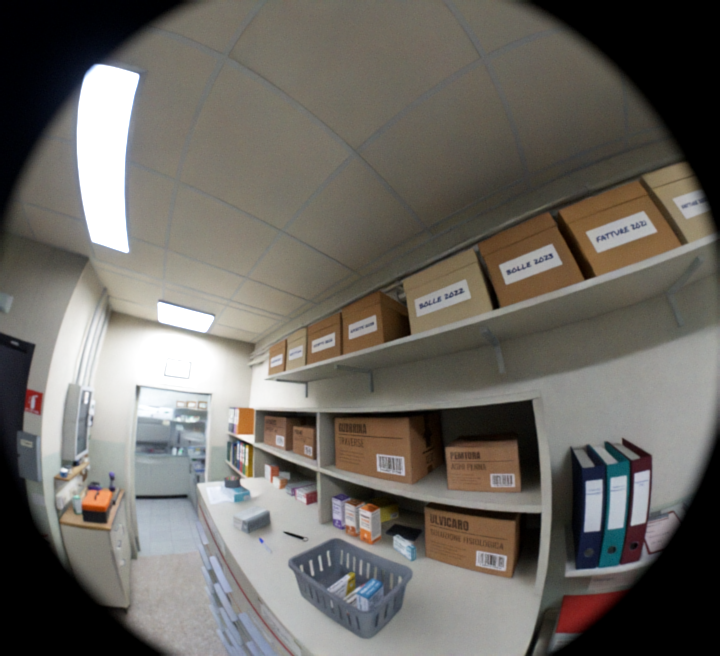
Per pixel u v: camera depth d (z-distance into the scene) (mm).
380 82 476
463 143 665
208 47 277
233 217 983
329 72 441
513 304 540
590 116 385
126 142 443
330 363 1096
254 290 1690
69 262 840
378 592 337
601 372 535
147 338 2012
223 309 1968
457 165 763
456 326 655
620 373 482
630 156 418
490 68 372
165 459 2962
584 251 415
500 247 600
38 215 466
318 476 891
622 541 193
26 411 461
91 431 1301
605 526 250
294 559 430
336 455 902
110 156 459
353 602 334
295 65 407
